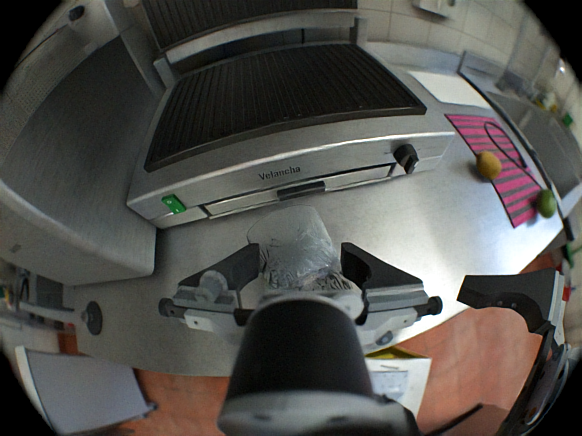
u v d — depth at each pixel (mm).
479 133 317
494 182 265
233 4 198
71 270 171
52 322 638
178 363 208
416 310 103
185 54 268
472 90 397
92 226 146
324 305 82
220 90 249
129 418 519
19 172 52
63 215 107
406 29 354
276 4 212
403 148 206
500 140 307
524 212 231
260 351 60
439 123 204
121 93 191
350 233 262
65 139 106
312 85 224
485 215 246
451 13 239
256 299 239
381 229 260
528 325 62
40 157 76
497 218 241
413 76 415
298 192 246
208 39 257
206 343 219
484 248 226
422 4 244
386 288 113
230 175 206
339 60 256
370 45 403
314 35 387
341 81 224
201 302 98
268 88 234
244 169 203
